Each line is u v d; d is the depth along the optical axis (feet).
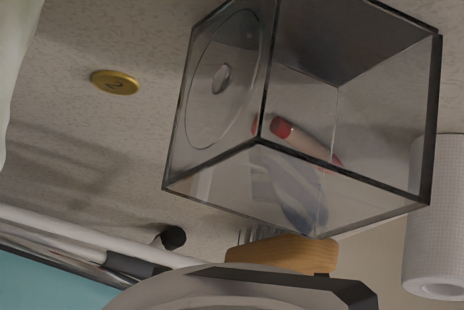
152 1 1.405
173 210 2.268
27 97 1.819
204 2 1.378
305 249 2.043
